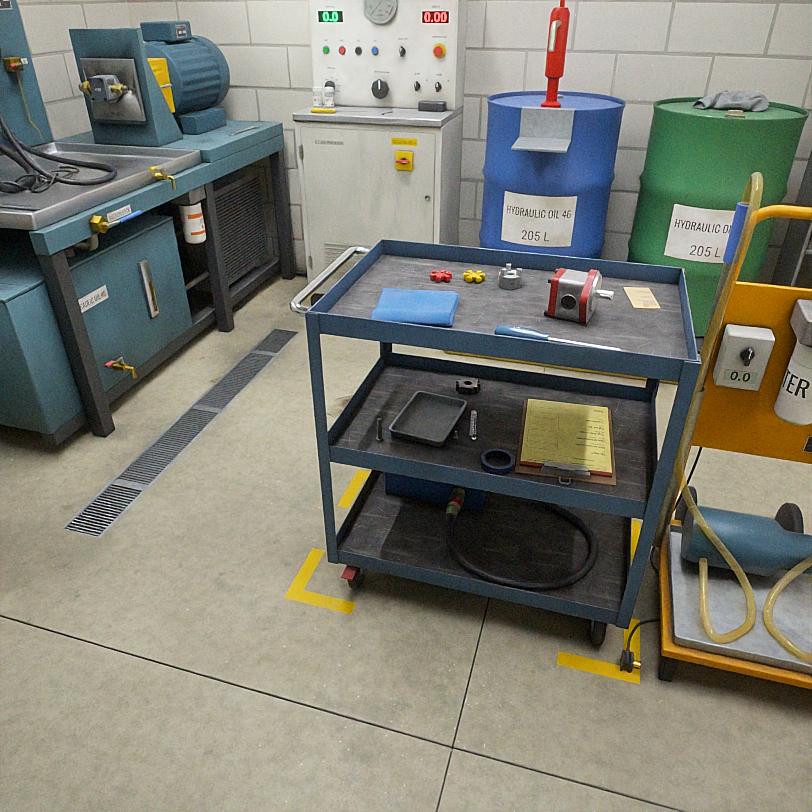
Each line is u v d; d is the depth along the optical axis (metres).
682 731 1.484
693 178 2.505
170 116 2.922
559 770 1.412
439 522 1.883
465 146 3.267
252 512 2.118
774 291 1.480
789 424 1.632
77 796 1.366
